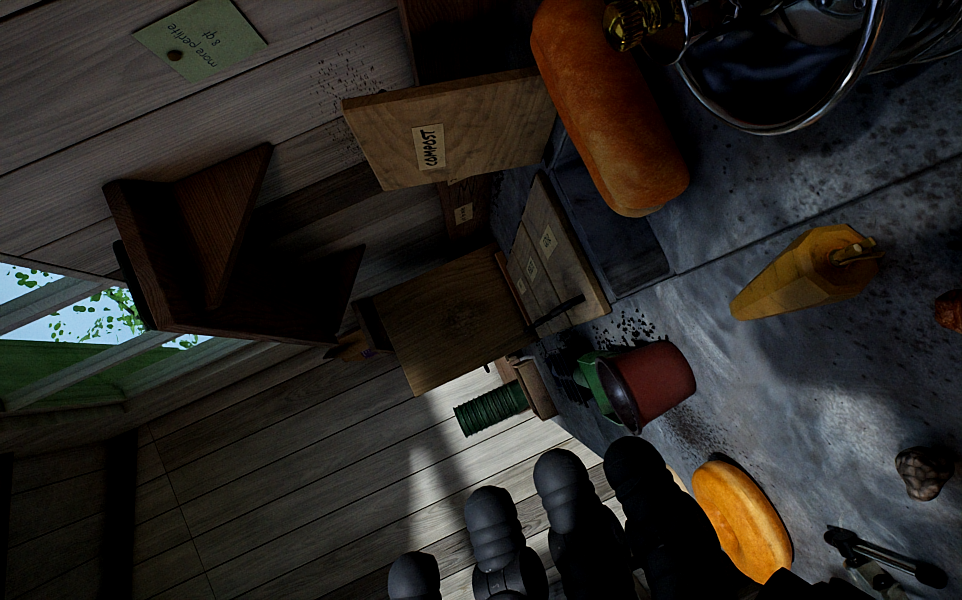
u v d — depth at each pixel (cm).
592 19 30.4
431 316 124.8
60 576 185.1
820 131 21.6
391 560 209.4
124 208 55.0
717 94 18.4
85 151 49.6
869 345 24.2
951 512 23.9
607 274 57.8
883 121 18.8
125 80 43.7
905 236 20.0
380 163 51.8
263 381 216.6
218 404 215.6
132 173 55.9
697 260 36.3
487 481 212.7
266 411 215.3
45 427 145.5
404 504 211.7
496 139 51.4
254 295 79.6
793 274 22.1
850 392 26.9
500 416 197.9
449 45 52.0
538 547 210.1
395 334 124.3
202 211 60.2
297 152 66.5
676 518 9.2
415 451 213.8
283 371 217.0
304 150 66.8
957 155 17.1
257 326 75.2
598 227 58.3
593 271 61.1
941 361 20.9
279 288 93.4
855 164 20.7
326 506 211.5
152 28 39.9
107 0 36.5
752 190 27.4
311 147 66.8
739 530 41.2
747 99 17.9
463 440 214.3
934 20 14.0
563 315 82.1
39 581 176.2
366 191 87.8
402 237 122.6
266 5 42.8
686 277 39.0
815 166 22.7
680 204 35.2
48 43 37.6
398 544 210.1
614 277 57.7
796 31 17.9
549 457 11.3
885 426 25.6
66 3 35.4
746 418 39.7
